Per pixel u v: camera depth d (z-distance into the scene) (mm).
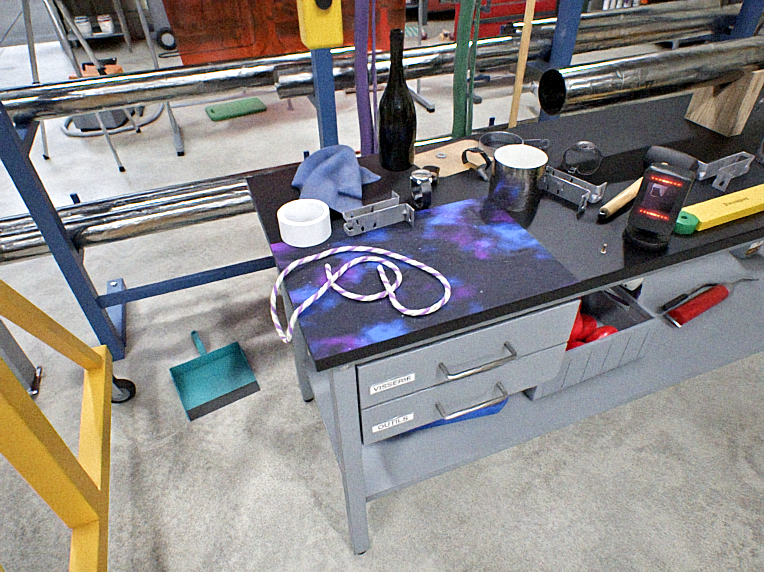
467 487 1447
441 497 1426
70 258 1552
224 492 1450
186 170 2975
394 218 1035
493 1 3829
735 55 1207
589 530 1349
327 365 781
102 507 1238
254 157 3088
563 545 1321
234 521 1386
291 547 1330
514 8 3923
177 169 2987
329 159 1125
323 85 1518
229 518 1392
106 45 5074
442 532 1352
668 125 1391
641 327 1406
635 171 1195
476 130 2070
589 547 1316
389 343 803
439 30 5259
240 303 2070
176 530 1370
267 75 1634
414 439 1342
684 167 1116
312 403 1682
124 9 5119
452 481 1462
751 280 1776
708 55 1186
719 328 1630
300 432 1597
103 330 1746
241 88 1638
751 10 1955
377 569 1285
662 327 1639
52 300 2107
